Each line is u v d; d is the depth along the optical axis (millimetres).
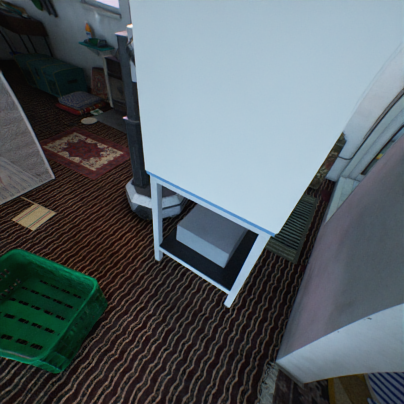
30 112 3050
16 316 1302
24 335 1245
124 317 1346
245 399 1146
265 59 520
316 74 486
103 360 1195
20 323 1280
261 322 1395
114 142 2713
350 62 449
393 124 1983
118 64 2753
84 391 1124
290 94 534
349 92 474
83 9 3036
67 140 2639
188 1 539
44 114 3048
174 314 1382
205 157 784
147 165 994
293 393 1183
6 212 1824
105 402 1105
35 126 2807
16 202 1907
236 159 719
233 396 1147
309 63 482
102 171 2293
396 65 1812
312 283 1353
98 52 3299
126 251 1662
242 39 522
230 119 651
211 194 879
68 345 1100
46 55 3618
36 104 3235
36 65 3267
